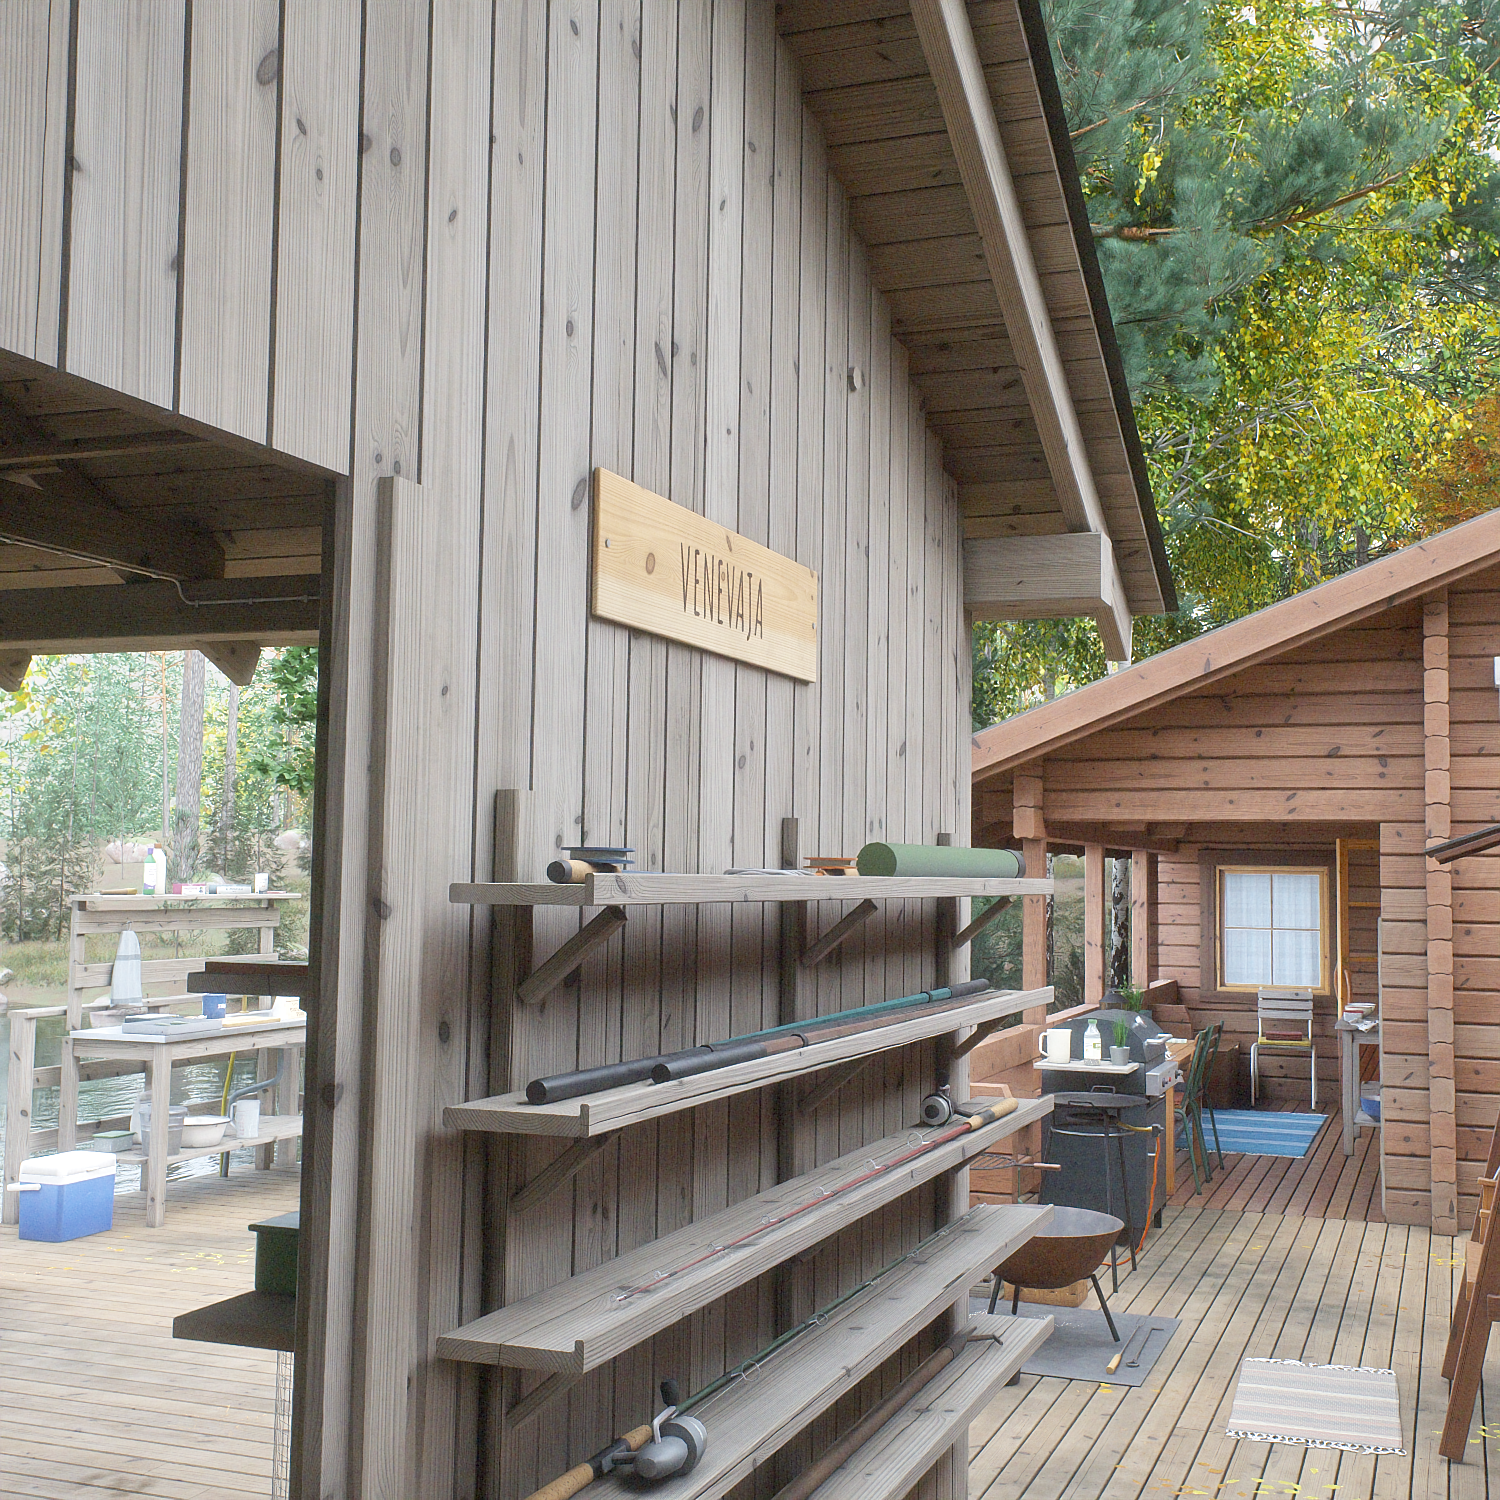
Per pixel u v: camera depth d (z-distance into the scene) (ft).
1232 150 57.620
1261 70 57.681
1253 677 31.108
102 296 4.604
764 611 8.874
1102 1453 17.572
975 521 13.253
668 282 7.930
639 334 7.639
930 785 11.794
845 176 10.521
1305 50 59.767
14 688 17.635
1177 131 55.831
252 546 15.292
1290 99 57.668
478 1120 5.845
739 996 8.607
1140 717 31.746
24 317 4.354
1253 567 63.523
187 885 30.856
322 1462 5.428
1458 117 59.991
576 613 7.055
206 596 14.977
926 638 11.748
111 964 29.434
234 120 5.114
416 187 6.005
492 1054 6.352
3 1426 17.971
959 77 9.278
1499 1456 17.762
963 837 12.699
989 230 10.167
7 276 4.306
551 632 6.857
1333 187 51.167
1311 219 55.201
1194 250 47.708
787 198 9.373
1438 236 68.337
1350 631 30.596
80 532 13.815
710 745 8.310
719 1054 6.997
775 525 9.147
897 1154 9.764
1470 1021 29.494
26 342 4.358
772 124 9.178
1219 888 47.232
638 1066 6.639
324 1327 5.455
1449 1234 28.722
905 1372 11.085
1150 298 47.540
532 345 6.747
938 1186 11.744
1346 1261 26.659
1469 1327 17.537
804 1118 9.147
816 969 9.648
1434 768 29.298
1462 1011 29.547
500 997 6.358
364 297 5.708
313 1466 5.433
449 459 6.176
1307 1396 19.570
